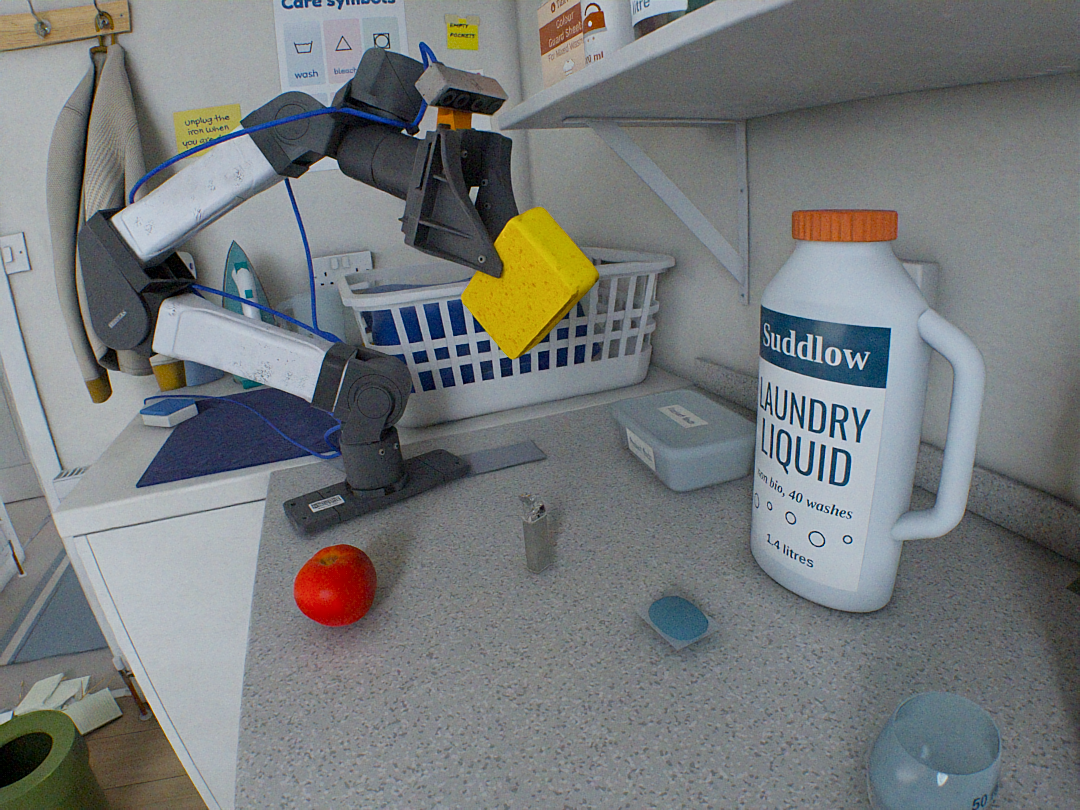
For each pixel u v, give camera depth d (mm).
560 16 594
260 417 931
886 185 532
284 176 540
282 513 616
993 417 468
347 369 563
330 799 285
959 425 308
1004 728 272
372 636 420
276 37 1163
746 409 802
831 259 344
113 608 693
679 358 968
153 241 507
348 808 280
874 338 331
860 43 316
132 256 492
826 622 389
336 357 562
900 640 359
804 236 356
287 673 383
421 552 527
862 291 332
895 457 348
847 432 357
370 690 367
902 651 349
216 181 502
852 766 275
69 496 684
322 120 485
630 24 475
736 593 434
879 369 334
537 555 478
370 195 1338
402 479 622
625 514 564
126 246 499
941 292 499
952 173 459
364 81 498
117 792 1141
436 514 594
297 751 317
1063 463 407
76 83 1035
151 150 1137
